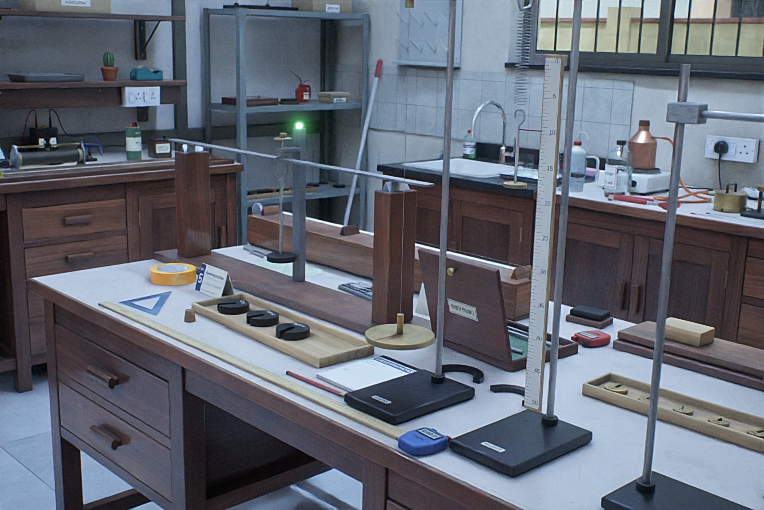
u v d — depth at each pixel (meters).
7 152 4.250
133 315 2.106
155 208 4.055
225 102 4.852
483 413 1.617
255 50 5.087
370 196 5.346
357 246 2.505
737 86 3.689
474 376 1.766
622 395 1.656
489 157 4.637
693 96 3.829
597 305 3.568
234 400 1.838
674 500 1.282
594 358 1.914
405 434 1.479
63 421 2.453
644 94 3.990
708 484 1.376
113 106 4.585
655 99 3.956
